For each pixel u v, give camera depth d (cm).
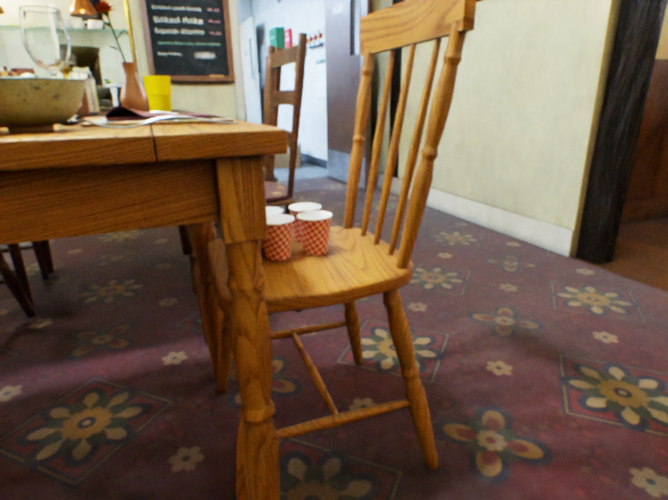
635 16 180.6
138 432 108.6
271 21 647.5
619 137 193.6
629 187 270.3
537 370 130.5
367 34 104.1
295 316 165.6
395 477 94.4
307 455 100.7
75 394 123.3
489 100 258.9
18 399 121.6
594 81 197.2
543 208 232.8
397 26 93.9
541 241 235.7
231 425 110.4
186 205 54.7
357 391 122.5
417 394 91.2
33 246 198.1
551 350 140.6
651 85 252.2
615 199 202.2
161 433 108.2
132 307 175.2
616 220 207.0
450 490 91.1
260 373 63.8
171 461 99.7
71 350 145.3
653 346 141.9
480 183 275.6
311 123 546.8
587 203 212.4
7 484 94.4
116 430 109.4
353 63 370.1
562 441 103.5
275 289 77.6
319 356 139.5
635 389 121.3
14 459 101.0
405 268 85.9
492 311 166.9
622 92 189.7
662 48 247.1
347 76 383.8
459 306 171.3
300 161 538.0
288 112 629.5
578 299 175.5
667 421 109.2
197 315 167.7
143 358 140.1
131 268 216.7
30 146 43.3
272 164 193.4
